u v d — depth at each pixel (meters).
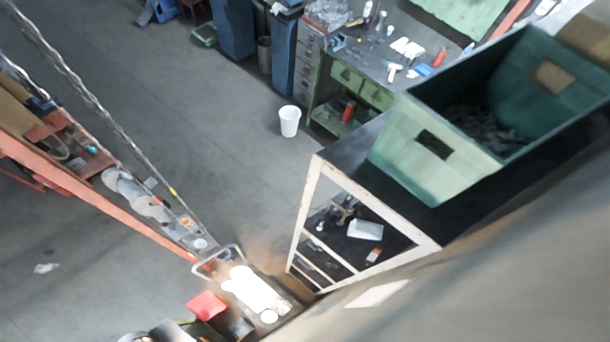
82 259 2.388
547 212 0.479
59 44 2.879
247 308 1.792
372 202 0.591
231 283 1.780
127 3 3.005
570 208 0.421
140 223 1.077
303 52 2.202
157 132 2.664
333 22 1.903
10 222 2.454
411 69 1.806
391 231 1.064
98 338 2.247
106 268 2.372
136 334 1.305
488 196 0.572
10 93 1.513
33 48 2.865
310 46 2.112
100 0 3.011
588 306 0.193
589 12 0.419
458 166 0.442
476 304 0.310
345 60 1.819
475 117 0.572
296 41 2.253
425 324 0.348
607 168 0.504
